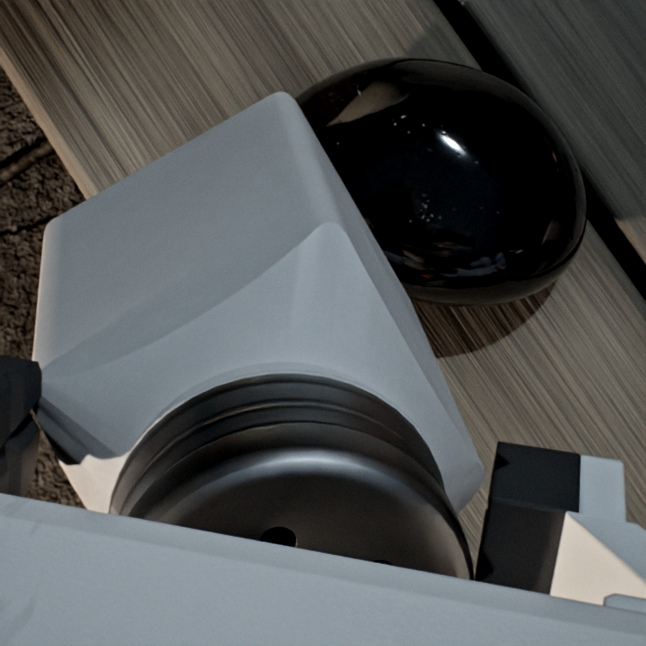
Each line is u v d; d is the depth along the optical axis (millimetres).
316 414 162
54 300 208
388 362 180
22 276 933
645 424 360
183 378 175
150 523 132
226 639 116
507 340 365
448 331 366
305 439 155
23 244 936
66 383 184
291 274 180
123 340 185
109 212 225
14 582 120
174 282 192
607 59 377
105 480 181
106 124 380
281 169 205
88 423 182
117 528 129
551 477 167
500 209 337
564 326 365
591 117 375
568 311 366
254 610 120
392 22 382
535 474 167
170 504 154
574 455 172
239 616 119
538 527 161
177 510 153
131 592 120
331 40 381
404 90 343
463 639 119
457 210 337
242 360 174
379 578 126
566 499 162
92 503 185
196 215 207
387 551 158
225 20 384
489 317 367
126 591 120
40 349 196
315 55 381
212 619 118
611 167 372
